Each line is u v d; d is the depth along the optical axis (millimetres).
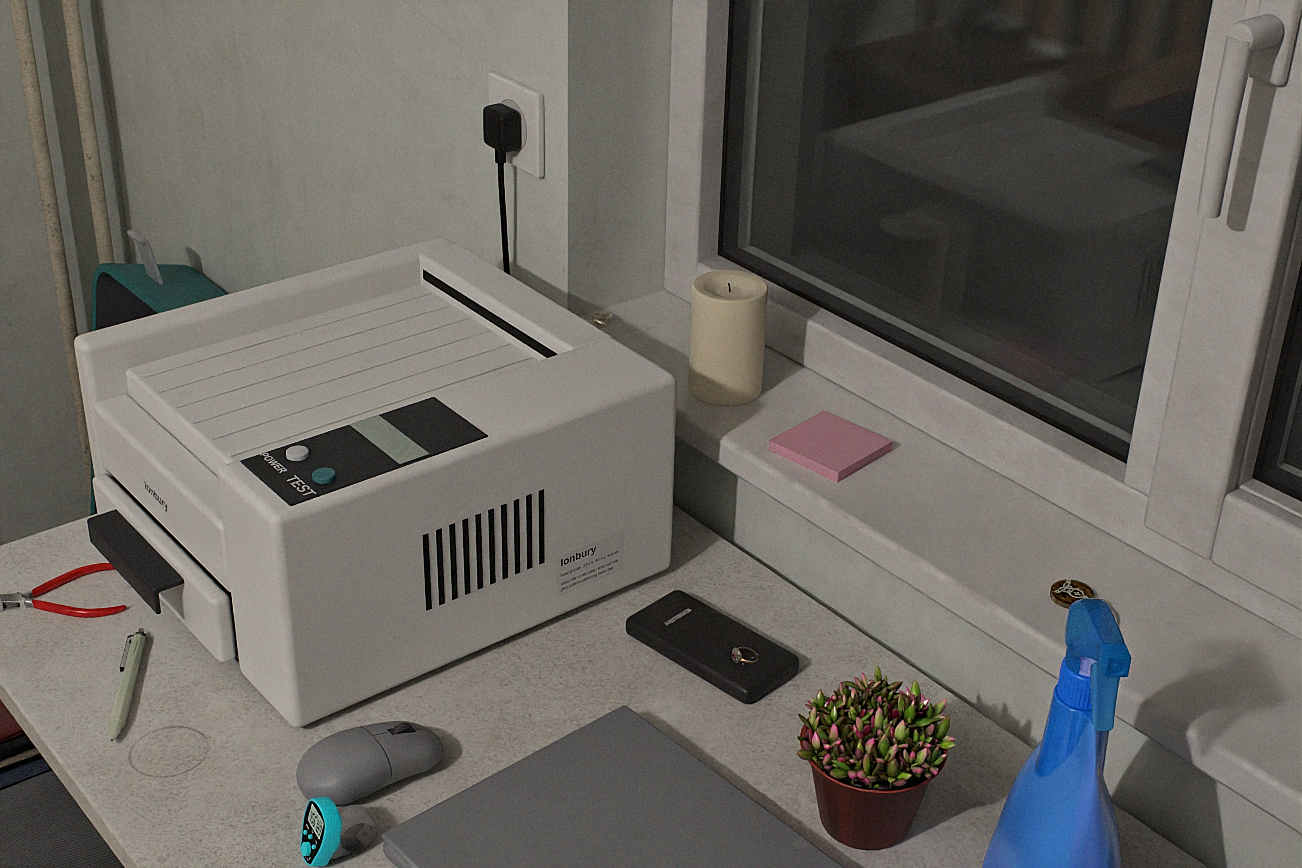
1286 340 1233
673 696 1386
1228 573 1317
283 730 1338
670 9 1642
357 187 1990
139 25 2351
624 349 1471
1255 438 1269
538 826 1220
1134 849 1247
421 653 1376
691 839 1212
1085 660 1090
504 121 1649
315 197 2083
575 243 1687
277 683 1321
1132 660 1259
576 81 1606
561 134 1633
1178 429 1286
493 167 1746
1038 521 1419
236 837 1236
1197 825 1254
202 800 1268
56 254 2489
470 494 1339
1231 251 1204
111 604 1476
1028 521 1418
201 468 1391
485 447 1331
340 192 2028
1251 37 1093
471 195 1796
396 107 1865
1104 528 1403
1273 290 1196
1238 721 1201
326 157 2029
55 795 2239
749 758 1323
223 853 1222
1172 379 1278
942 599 1355
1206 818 1246
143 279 2338
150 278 2347
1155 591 1336
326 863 1205
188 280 2373
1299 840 1184
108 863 2138
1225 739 1184
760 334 1556
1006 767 1321
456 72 1748
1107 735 1118
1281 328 1226
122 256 2632
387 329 1564
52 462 2700
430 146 1832
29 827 2176
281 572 1255
